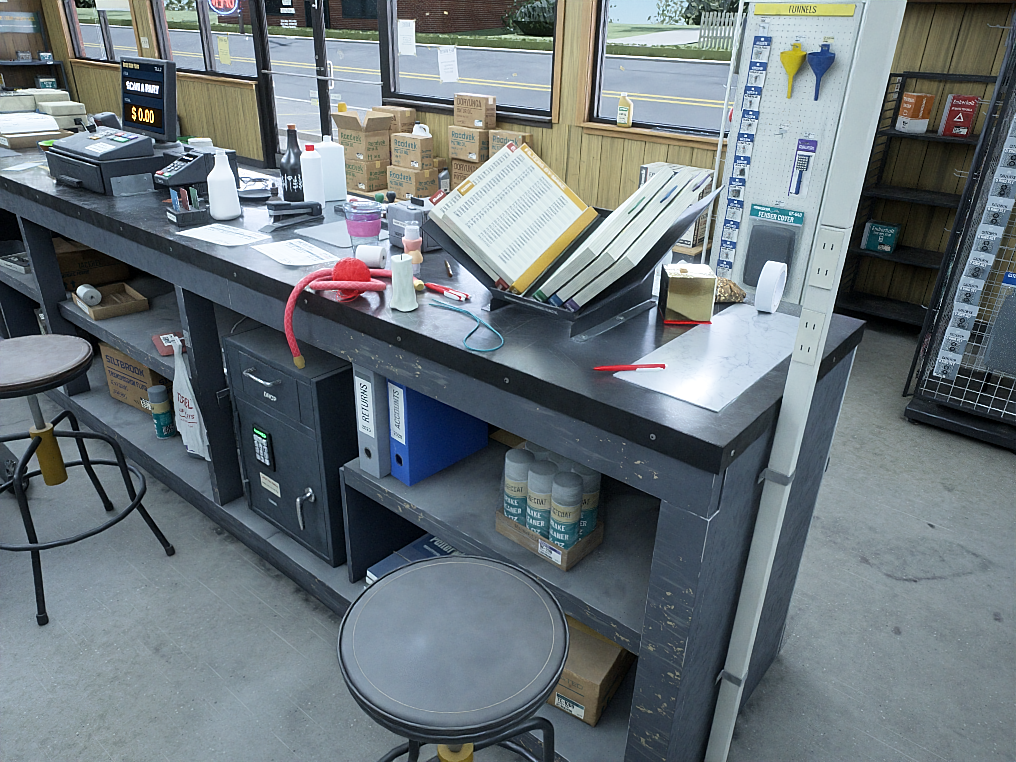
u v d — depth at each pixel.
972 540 2.533
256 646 2.012
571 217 1.625
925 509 2.690
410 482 1.838
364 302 1.611
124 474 2.188
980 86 3.875
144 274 3.273
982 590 2.305
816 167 3.457
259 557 2.343
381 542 2.149
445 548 2.097
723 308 1.644
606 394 1.241
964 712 1.886
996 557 2.454
